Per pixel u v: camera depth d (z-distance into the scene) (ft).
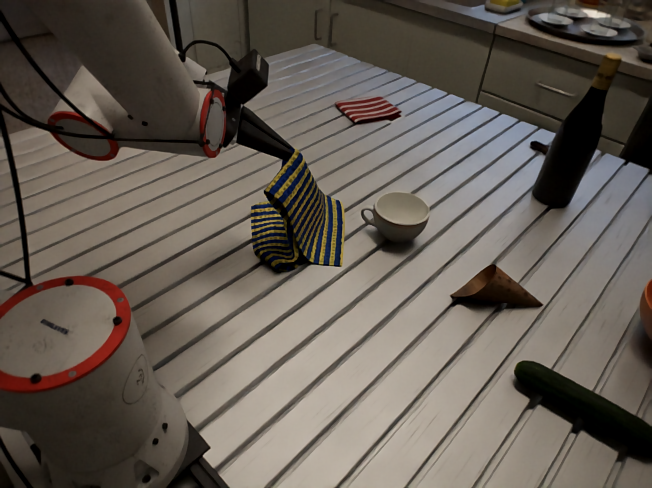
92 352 1.158
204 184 3.093
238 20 7.113
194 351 2.098
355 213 2.938
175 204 2.912
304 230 2.513
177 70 1.443
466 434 1.867
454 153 3.582
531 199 3.162
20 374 1.100
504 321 2.328
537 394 2.066
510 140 3.794
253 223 2.792
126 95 1.380
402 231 2.589
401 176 3.341
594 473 1.771
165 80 1.399
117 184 3.043
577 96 4.157
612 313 2.406
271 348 2.133
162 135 1.643
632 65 3.720
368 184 3.194
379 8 5.220
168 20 6.334
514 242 2.857
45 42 11.408
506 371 2.104
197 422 1.846
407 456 1.787
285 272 2.509
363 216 2.751
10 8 10.995
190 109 1.599
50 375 1.103
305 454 1.812
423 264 2.614
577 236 2.880
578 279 2.587
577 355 2.191
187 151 1.748
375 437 1.839
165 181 3.096
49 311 1.248
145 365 1.375
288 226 2.475
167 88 1.429
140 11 1.184
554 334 2.281
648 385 2.083
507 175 3.380
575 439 1.875
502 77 4.572
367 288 2.451
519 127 3.984
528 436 1.873
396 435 1.849
